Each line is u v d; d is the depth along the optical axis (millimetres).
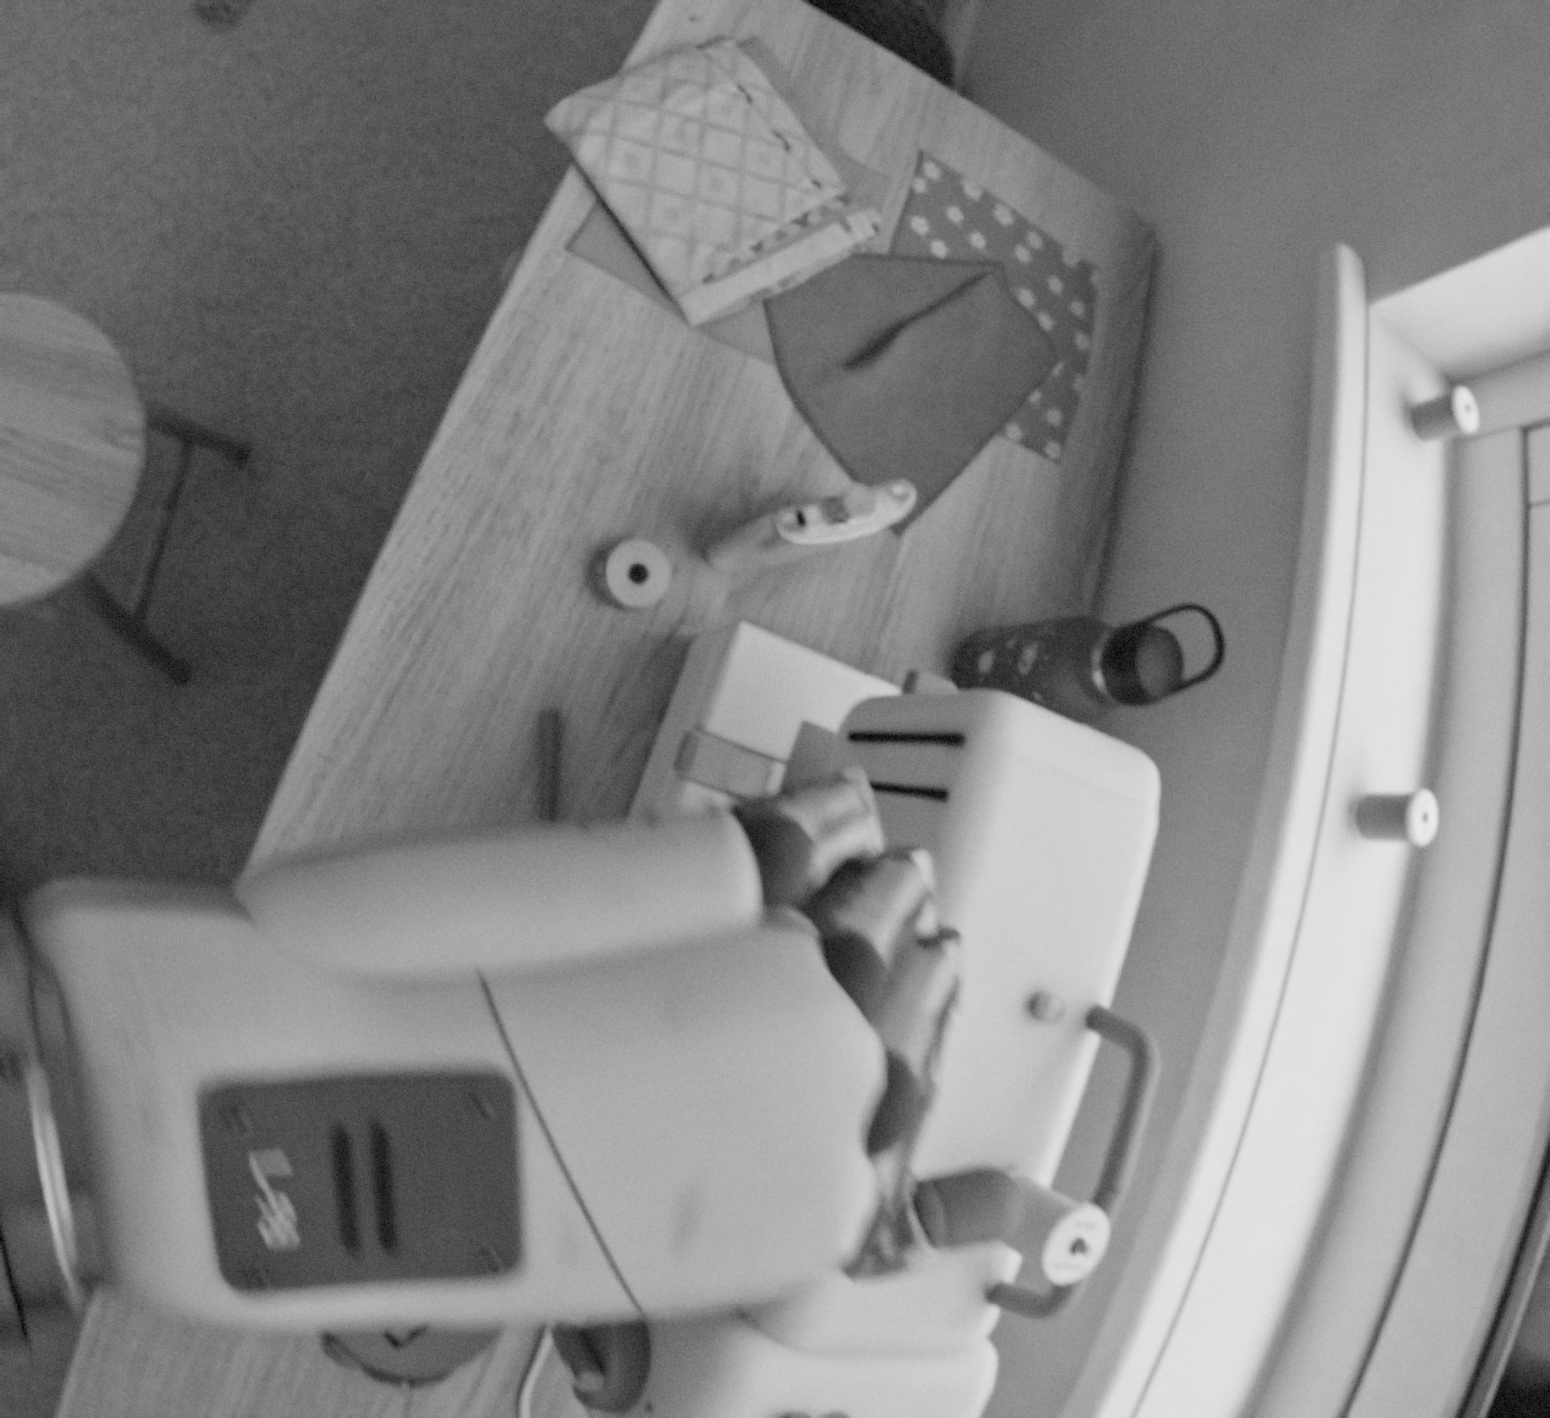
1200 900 529
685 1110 116
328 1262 98
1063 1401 393
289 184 1360
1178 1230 386
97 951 106
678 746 540
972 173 796
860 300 719
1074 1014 333
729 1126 117
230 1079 100
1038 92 1321
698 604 625
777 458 668
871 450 692
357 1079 106
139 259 1260
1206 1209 393
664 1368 276
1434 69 602
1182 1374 365
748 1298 119
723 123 700
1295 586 536
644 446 638
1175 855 566
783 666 546
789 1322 271
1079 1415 352
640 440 638
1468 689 523
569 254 653
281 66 1397
